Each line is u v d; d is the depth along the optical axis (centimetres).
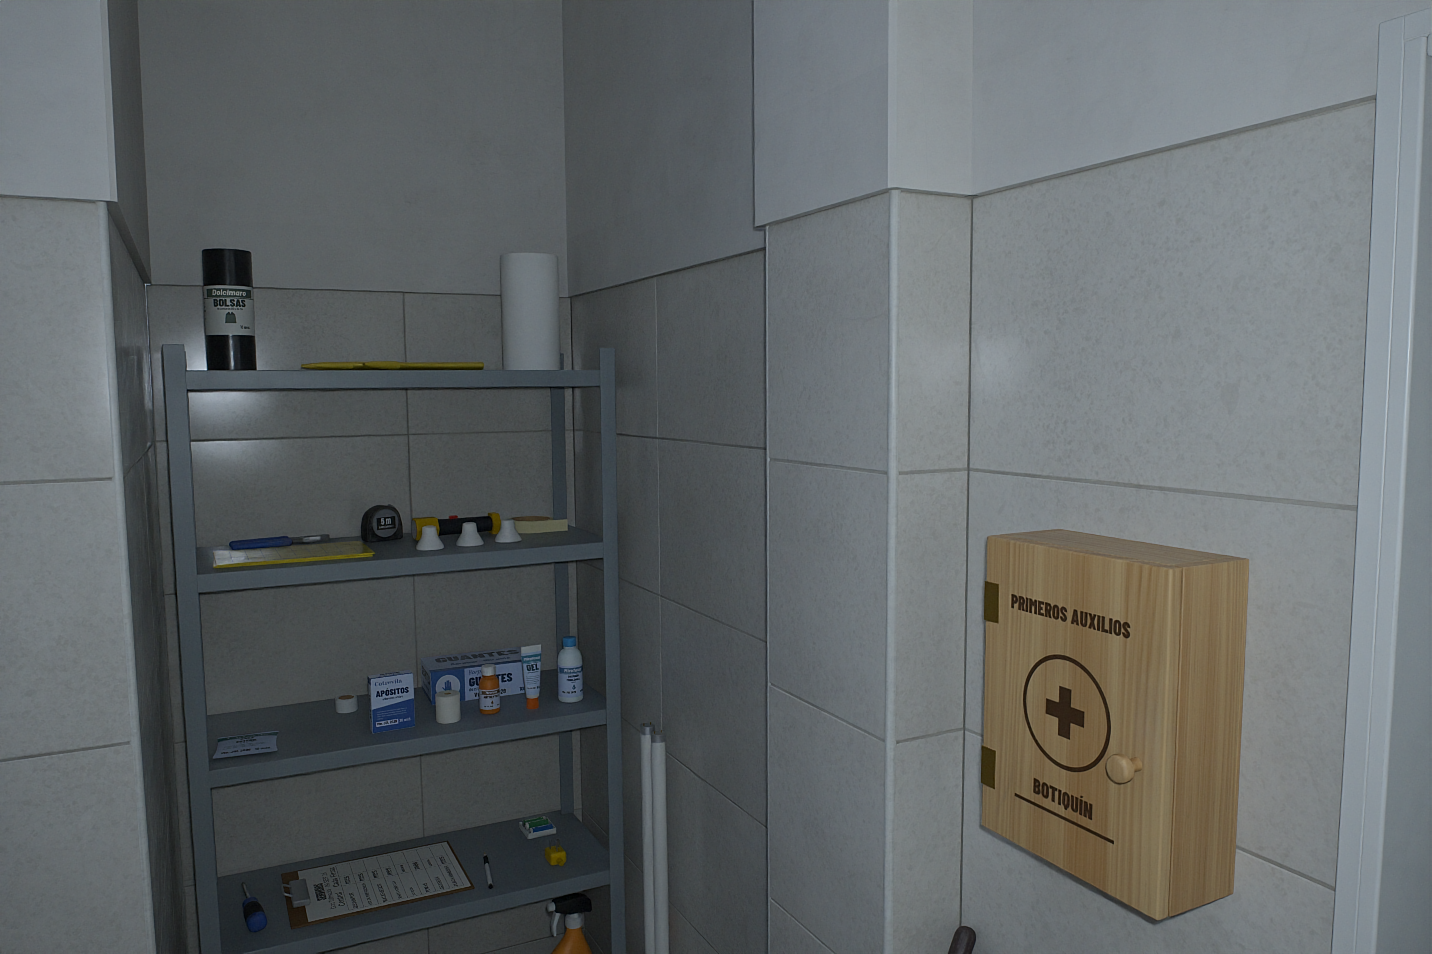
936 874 110.9
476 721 187.3
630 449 192.5
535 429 217.1
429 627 210.3
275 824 199.6
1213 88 78.9
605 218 195.1
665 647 182.5
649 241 177.2
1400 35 66.0
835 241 110.6
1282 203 75.5
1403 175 66.4
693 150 160.2
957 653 109.6
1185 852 78.8
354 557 175.3
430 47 200.0
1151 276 86.3
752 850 156.6
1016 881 104.8
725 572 160.0
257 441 192.6
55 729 104.8
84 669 105.6
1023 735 90.0
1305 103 72.5
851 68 104.5
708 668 167.2
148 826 112.9
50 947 106.1
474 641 214.8
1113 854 81.5
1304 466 75.1
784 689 125.4
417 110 199.9
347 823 205.9
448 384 175.8
